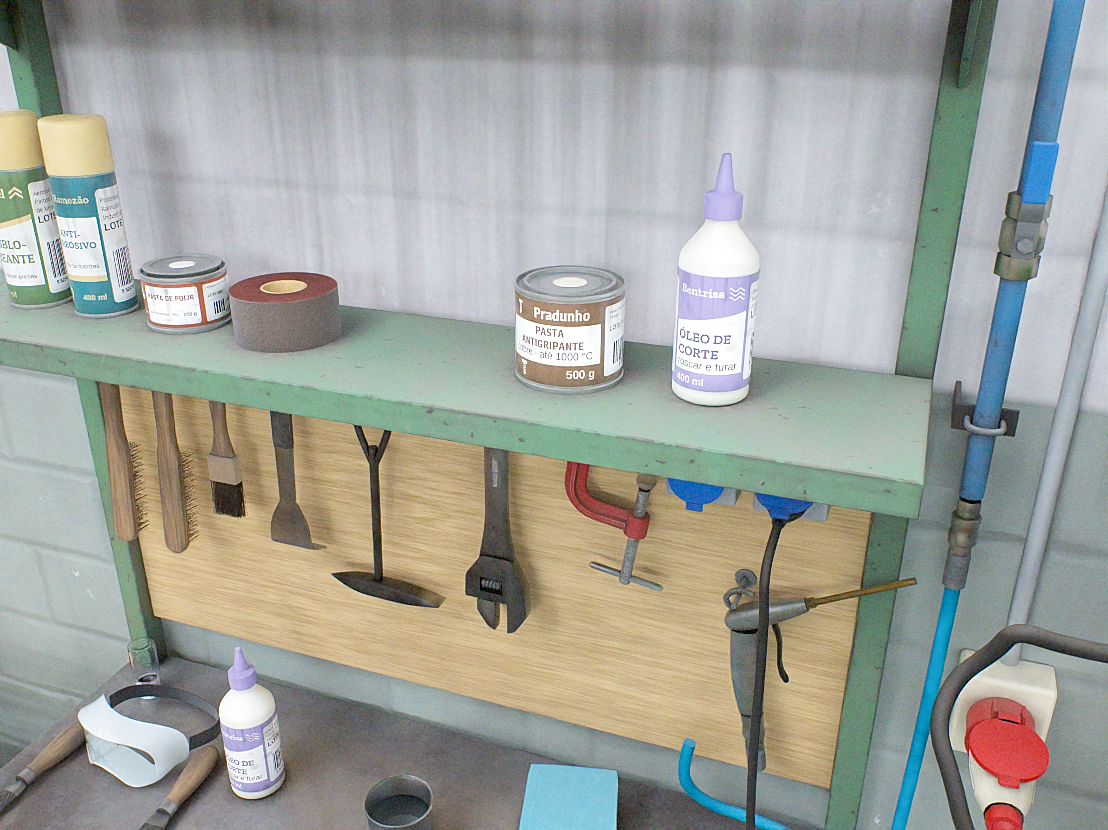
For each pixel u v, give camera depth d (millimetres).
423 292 1129
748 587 1091
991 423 885
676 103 950
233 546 1353
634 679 1200
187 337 1016
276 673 1470
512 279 1084
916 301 895
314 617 1351
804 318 988
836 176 926
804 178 936
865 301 961
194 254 1066
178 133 1162
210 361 956
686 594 1126
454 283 1111
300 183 1130
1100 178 851
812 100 907
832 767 1149
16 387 1426
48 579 1573
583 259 1046
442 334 1024
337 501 1256
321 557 1303
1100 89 826
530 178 1031
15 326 1047
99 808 1242
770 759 1175
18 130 1029
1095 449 939
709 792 1268
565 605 1193
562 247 1049
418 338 1013
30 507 1520
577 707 1249
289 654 1444
